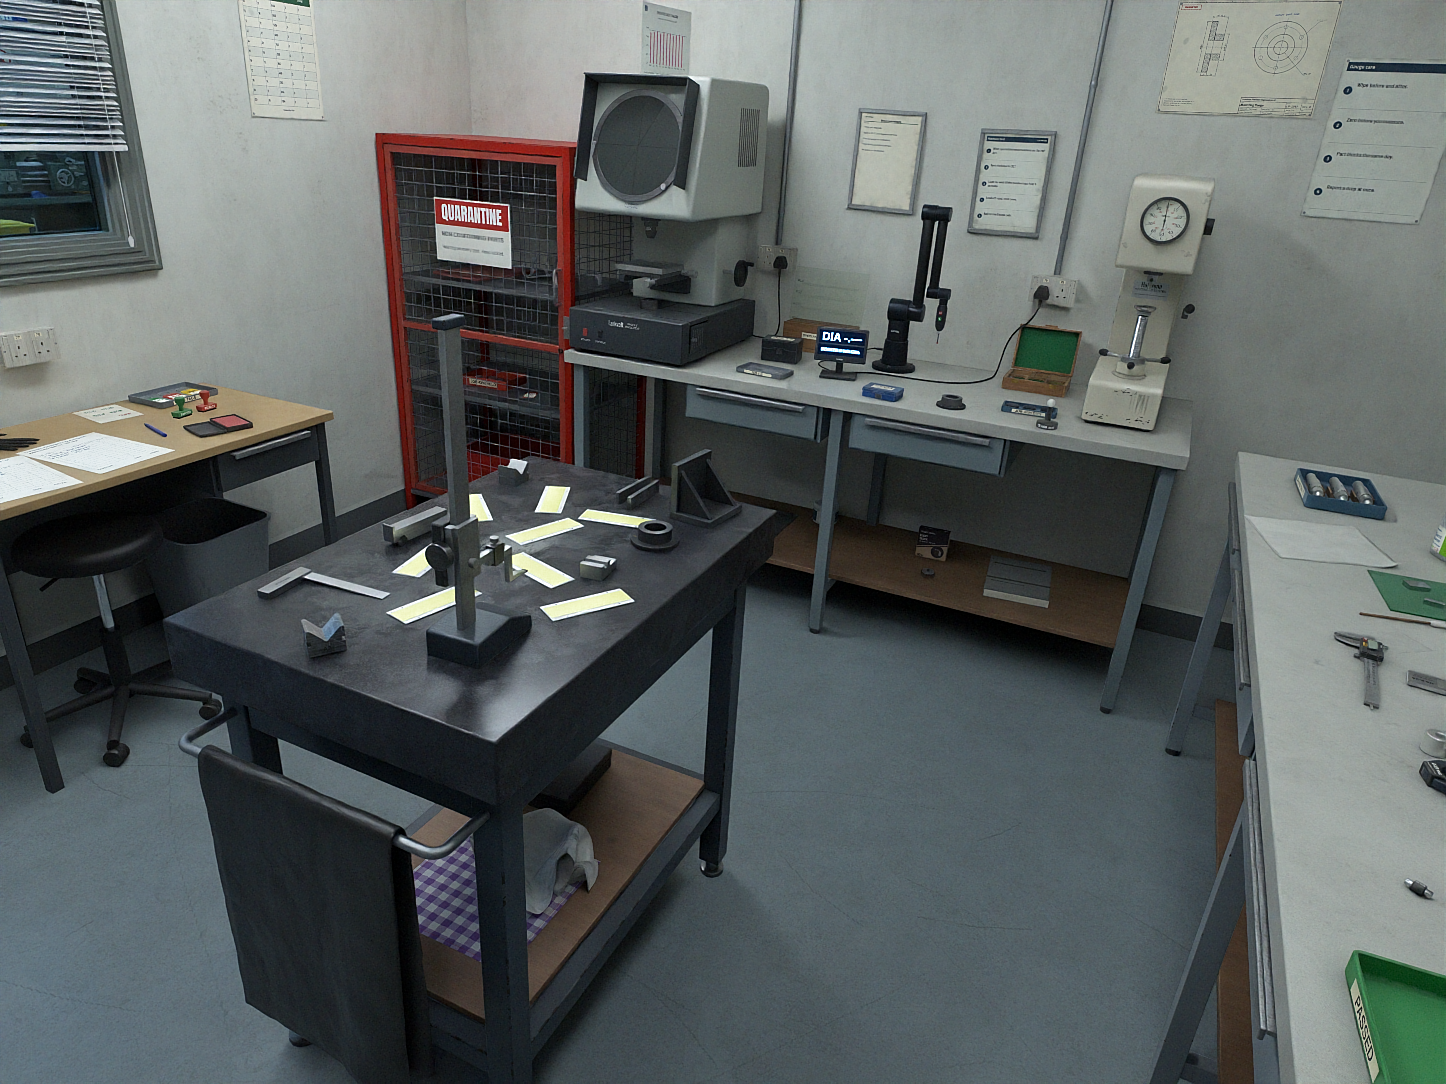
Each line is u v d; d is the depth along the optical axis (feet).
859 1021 6.126
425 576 5.075
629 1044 5.887
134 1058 5.629
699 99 9.548
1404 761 3.983
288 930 4.569
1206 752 9.072
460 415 3.959
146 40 8.849
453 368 3.852
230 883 4.669
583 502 6.165
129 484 9.501
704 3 11.038
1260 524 6.437
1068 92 9.748
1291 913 3.149
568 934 5.570
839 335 10.180
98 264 8.844
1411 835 3.547
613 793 6.754
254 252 10.371
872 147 10.745
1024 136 10.036
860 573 10.812
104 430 8.461
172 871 6.996
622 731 8.887
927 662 10.345
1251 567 5.767
